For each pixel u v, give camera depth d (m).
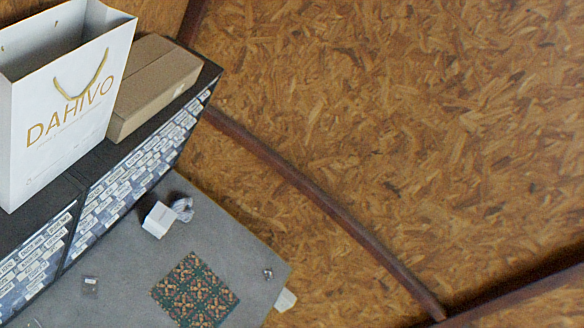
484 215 0.436
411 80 0.477
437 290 0.586
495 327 0.463
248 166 0.947
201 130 1.015
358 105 0.603
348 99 0.617
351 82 0.592
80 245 0.859
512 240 0.393
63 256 0.719
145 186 0.974
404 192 0.590
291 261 0.979
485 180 0.414
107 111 0.522
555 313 0.336
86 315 0.800
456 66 0.388
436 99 0.448
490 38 0.315
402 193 0.596
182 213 0.930
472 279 0.495
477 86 0.368
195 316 0.792
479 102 0.376
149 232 0.920
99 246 0.898
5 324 0.782
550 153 0.291
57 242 0.657
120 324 0.788
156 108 0.606
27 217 0.504
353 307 0.843
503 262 0.420
